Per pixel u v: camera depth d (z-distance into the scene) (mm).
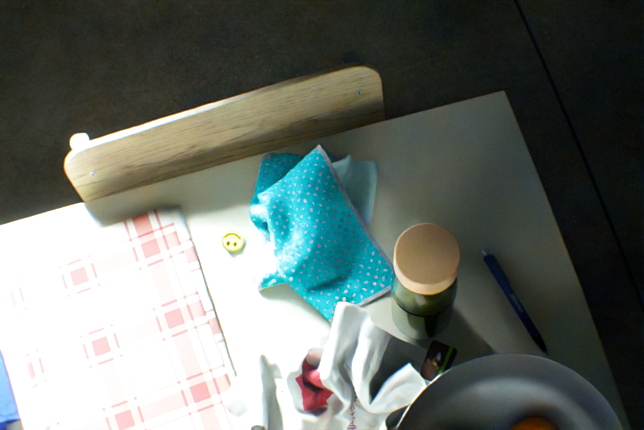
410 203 1052
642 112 1898
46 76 2012
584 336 983
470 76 1950
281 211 1023
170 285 1022
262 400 914
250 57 1997
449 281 823
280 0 2049
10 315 1027
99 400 977
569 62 1952
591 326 987
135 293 1023
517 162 1064
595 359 973
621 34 1973
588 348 978
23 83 2010
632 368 1698
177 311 1010
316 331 997
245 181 1073
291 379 932
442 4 2023
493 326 993
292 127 1117
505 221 1038
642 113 1897
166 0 2069
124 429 966
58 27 2061
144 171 1103
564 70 1945
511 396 946
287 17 2031
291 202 1030
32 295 1013
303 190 1027
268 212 1016
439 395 930
